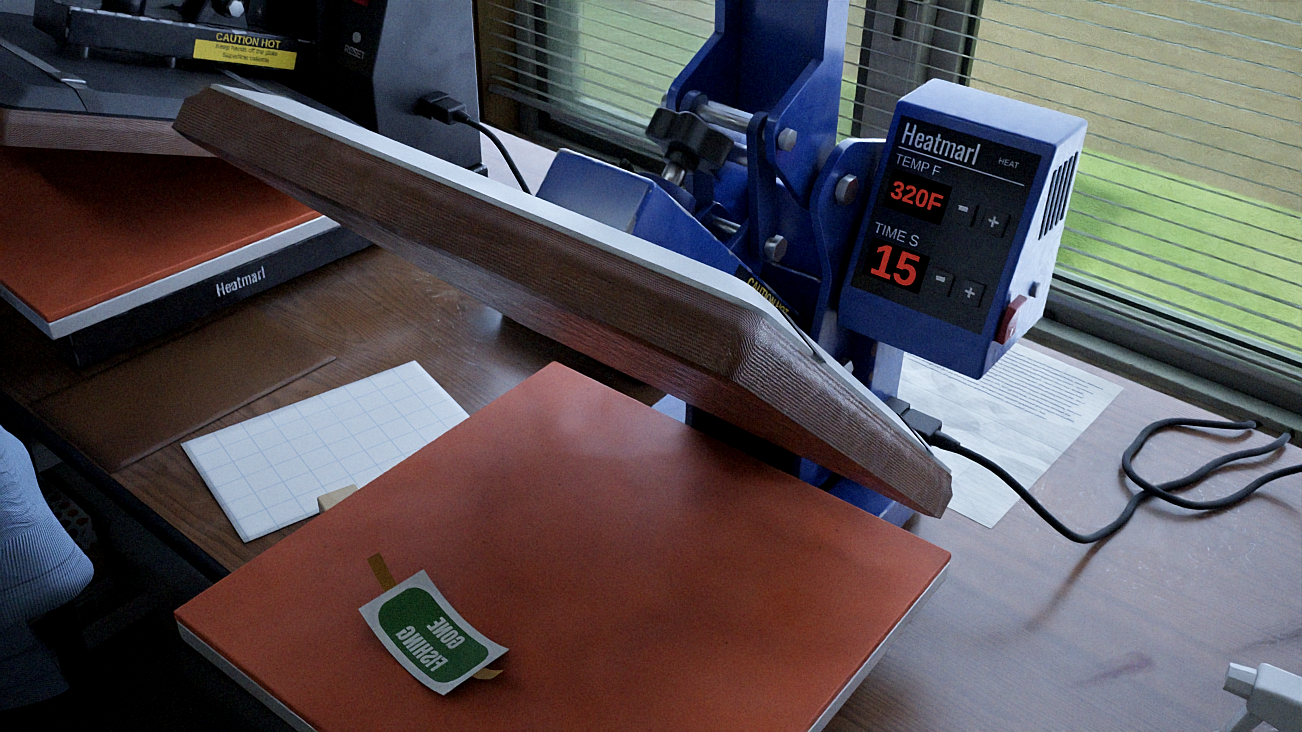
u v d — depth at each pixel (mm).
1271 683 643
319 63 1336
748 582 843
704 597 830
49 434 1108
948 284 813
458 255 562
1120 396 1184
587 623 809
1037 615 944
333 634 796
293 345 1228
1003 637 924
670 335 503
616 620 811
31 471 921
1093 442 1124
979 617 941
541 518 892
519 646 791
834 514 902
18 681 1166
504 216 561
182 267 1156
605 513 898
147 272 1138
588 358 1221
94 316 1109
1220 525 1033
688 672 776
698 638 800
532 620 810
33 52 1134
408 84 1344
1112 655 912
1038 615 944
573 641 795
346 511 895
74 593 891
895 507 978
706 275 522
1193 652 916
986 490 1064
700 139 734
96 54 1203
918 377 1203
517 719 743
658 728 739
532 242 546
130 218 1223
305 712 744
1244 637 929
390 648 783
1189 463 1101
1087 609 950
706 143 737
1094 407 1168
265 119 647
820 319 875
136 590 1829
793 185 793
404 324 1265
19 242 1179
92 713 1625
